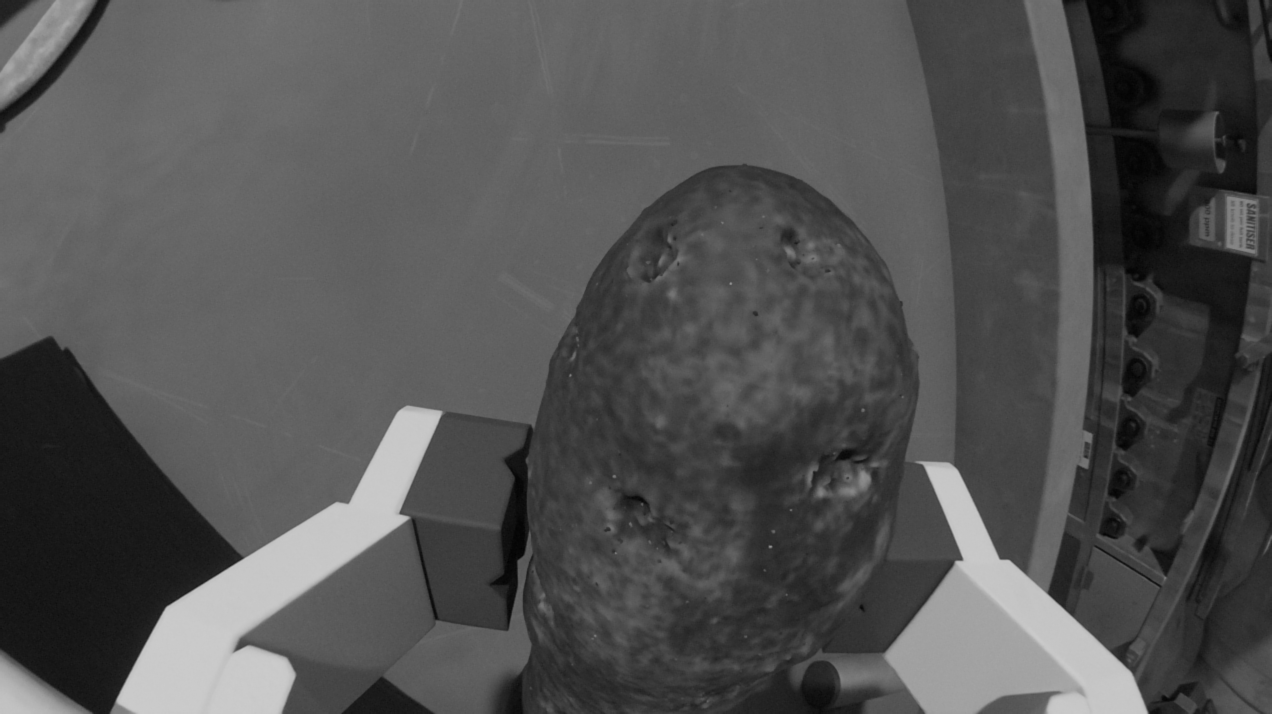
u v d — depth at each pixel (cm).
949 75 20.8
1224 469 57.5
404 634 5.4
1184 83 48.8
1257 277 45.0
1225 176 48.1
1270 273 42.5
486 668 24.2
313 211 17.3
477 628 23.4
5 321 13.9
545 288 20.3
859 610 5.4
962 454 28.7
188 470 18.1
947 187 23.9
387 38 16.3
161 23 13.4
